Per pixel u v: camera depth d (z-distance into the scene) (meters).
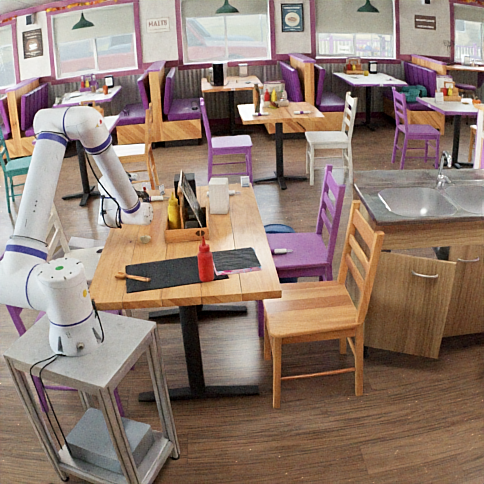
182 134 6.568
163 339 2.876
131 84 7.339
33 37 6.858
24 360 1.554
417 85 6.907
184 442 2.145
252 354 2.721
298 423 2.227
